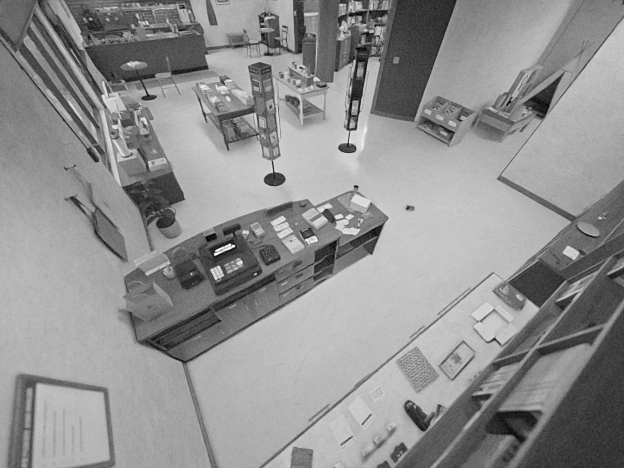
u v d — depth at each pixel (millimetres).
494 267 3244
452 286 3043
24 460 723
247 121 5706
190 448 1703
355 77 3955
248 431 2087
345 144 5094
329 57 6943
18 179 1324
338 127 5634
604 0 5236
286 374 2373
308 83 5204
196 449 1778
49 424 845
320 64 7044
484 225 3738
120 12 7178
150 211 3052
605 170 3302
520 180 4199
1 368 792
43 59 3109
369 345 2566
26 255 1122
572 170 3583
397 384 1569
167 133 5259
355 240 2942
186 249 2185
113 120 4023
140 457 1198
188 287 1919
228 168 4503
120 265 2053
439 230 3646
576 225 2566
